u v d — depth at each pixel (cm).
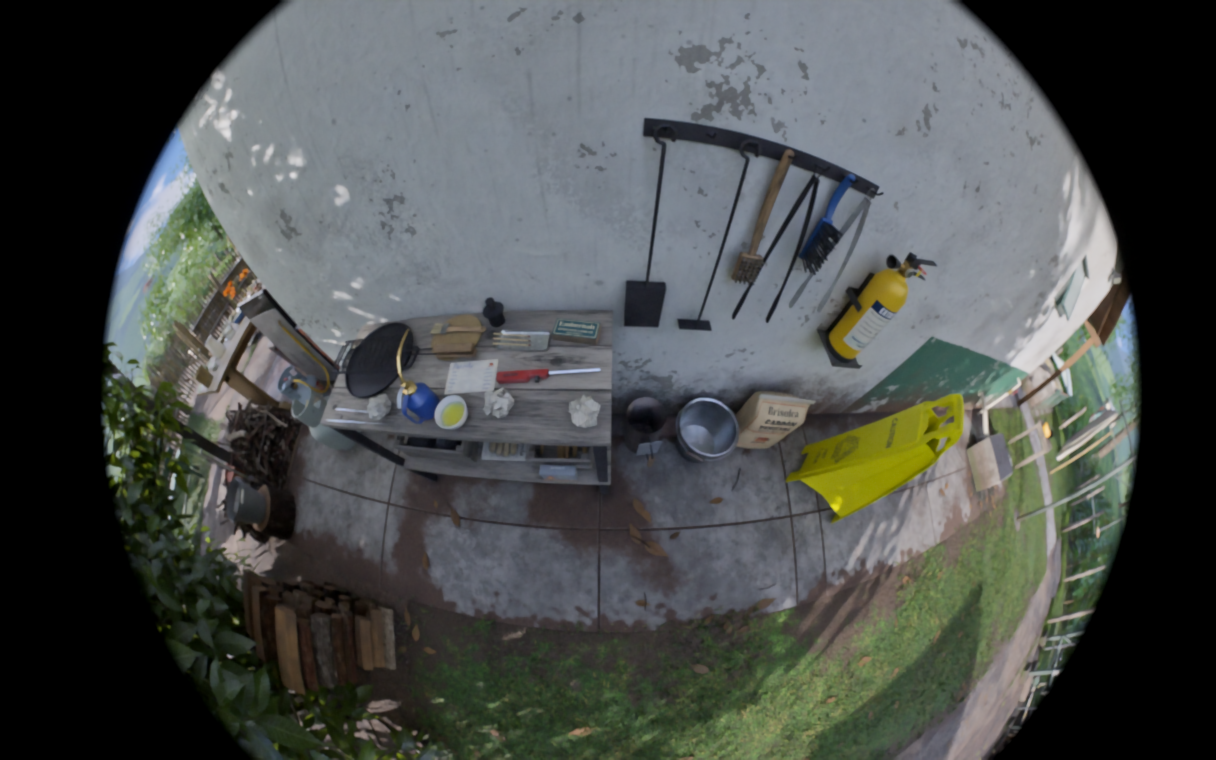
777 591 111.0
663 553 121.6
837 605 103.5
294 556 93.0
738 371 118.8
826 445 126.0
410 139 35.6
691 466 142.6
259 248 39.3
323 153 28.4
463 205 53.7
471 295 80.0
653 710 82.5
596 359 76.7
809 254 60.9
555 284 78.7
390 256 62.0
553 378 73.5
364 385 69.8
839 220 53.4
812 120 33.3
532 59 27.0
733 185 51.2
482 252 66.7
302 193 34.0
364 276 65.8
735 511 131.7
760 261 64.7
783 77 26.9
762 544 123.2
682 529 127.7
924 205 39.6
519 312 84.4
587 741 70.8
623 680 91.1
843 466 101.7
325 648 43.6
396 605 97.0
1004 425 157.5
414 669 80.3
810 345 100.8
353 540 109.0
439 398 69.5
